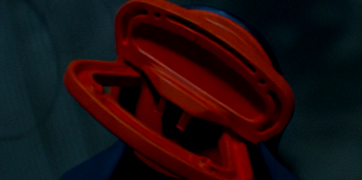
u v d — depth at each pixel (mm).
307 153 331
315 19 312
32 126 396
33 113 393
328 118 322
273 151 338
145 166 371
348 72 312
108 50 361
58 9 368
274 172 242
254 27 325
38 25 376
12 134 404
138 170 373
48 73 381
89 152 384
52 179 400
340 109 318
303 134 329
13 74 392
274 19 320
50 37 374
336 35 309
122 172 251
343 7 305
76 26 366
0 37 389
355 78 311
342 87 315
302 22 315
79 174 219
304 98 324
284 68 324
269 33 323
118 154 244
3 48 390
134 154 371
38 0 371
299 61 320
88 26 362
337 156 325
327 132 324
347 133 320
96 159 236
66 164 393
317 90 320
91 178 217
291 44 320
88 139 381
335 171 327
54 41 374
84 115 378
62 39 371
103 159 237
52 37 374
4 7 383
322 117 323
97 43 363
